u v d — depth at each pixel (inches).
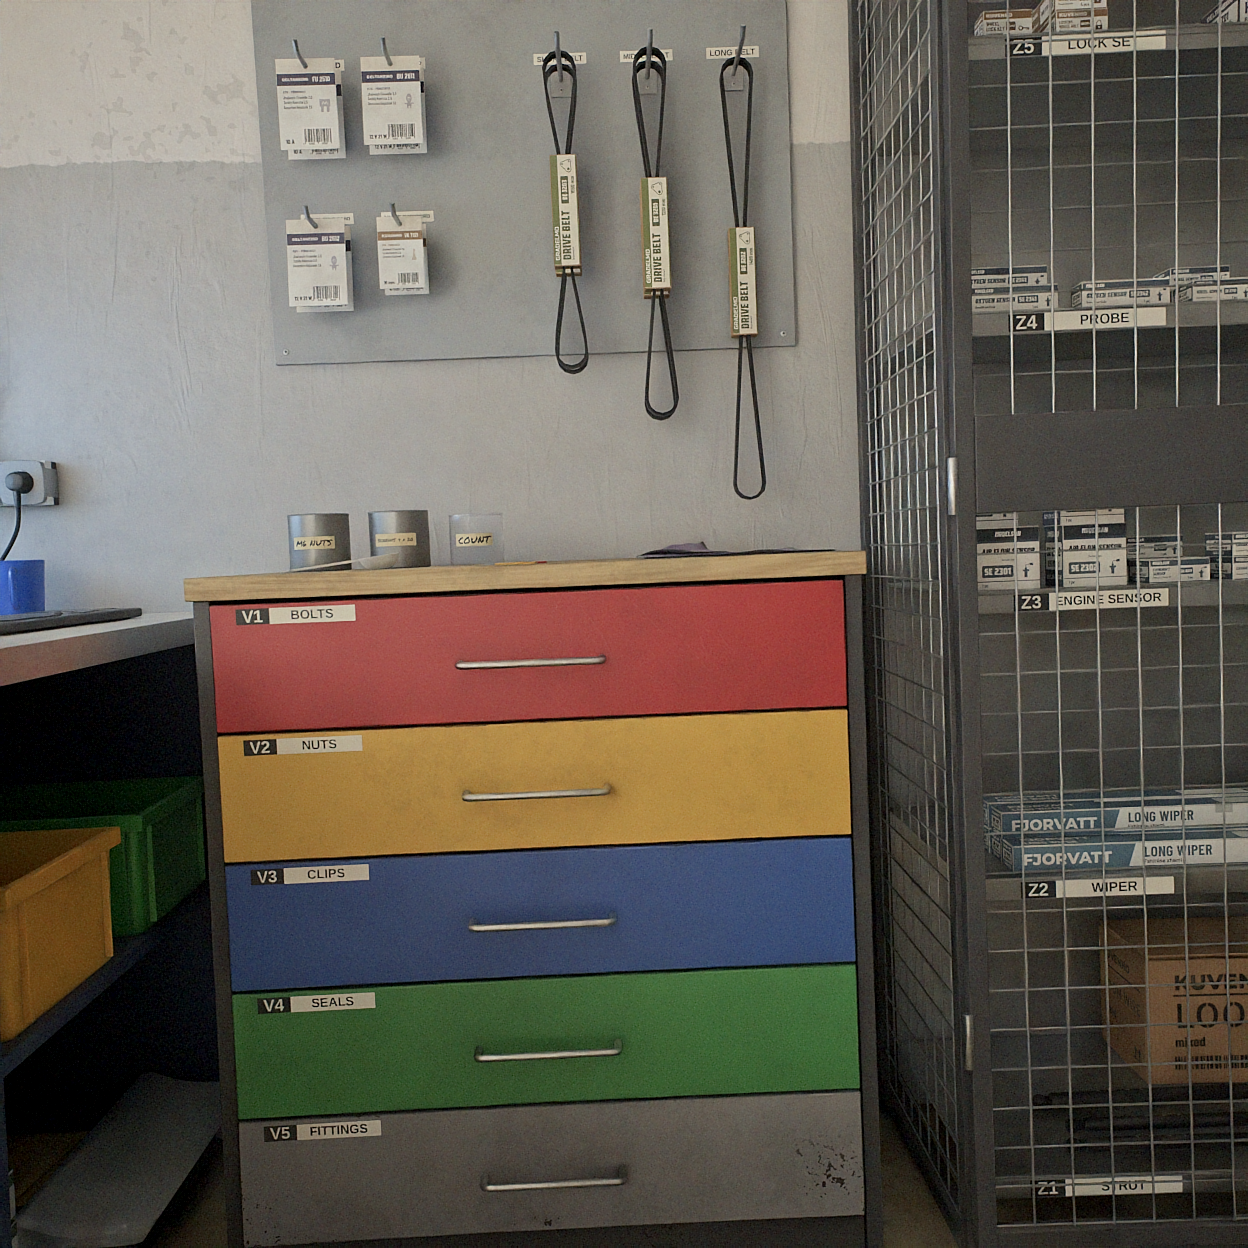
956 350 59.35
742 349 77.96
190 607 81.03
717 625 61.83
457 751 61.98
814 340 80.70
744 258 77.59
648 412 78.06
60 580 80.79
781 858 62.59
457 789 62.10
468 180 79.18
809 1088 63.32
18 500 77.68
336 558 71.79
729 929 62.76
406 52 78.65
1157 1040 74.96
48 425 80.19
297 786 61.95
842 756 62.33
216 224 79.61
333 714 61.76
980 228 79.80
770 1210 63.66
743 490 81.20
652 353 80.57
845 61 79.69
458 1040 62.86
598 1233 64.79
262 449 80.51
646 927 62.68
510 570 61.41
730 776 62.30
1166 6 79.19
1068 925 82.62
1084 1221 62.73
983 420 59.57
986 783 81.96
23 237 79.47
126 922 66.42
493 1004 62.78
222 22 78.89
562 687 61.88
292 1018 62.64
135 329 79.92
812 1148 63.51
